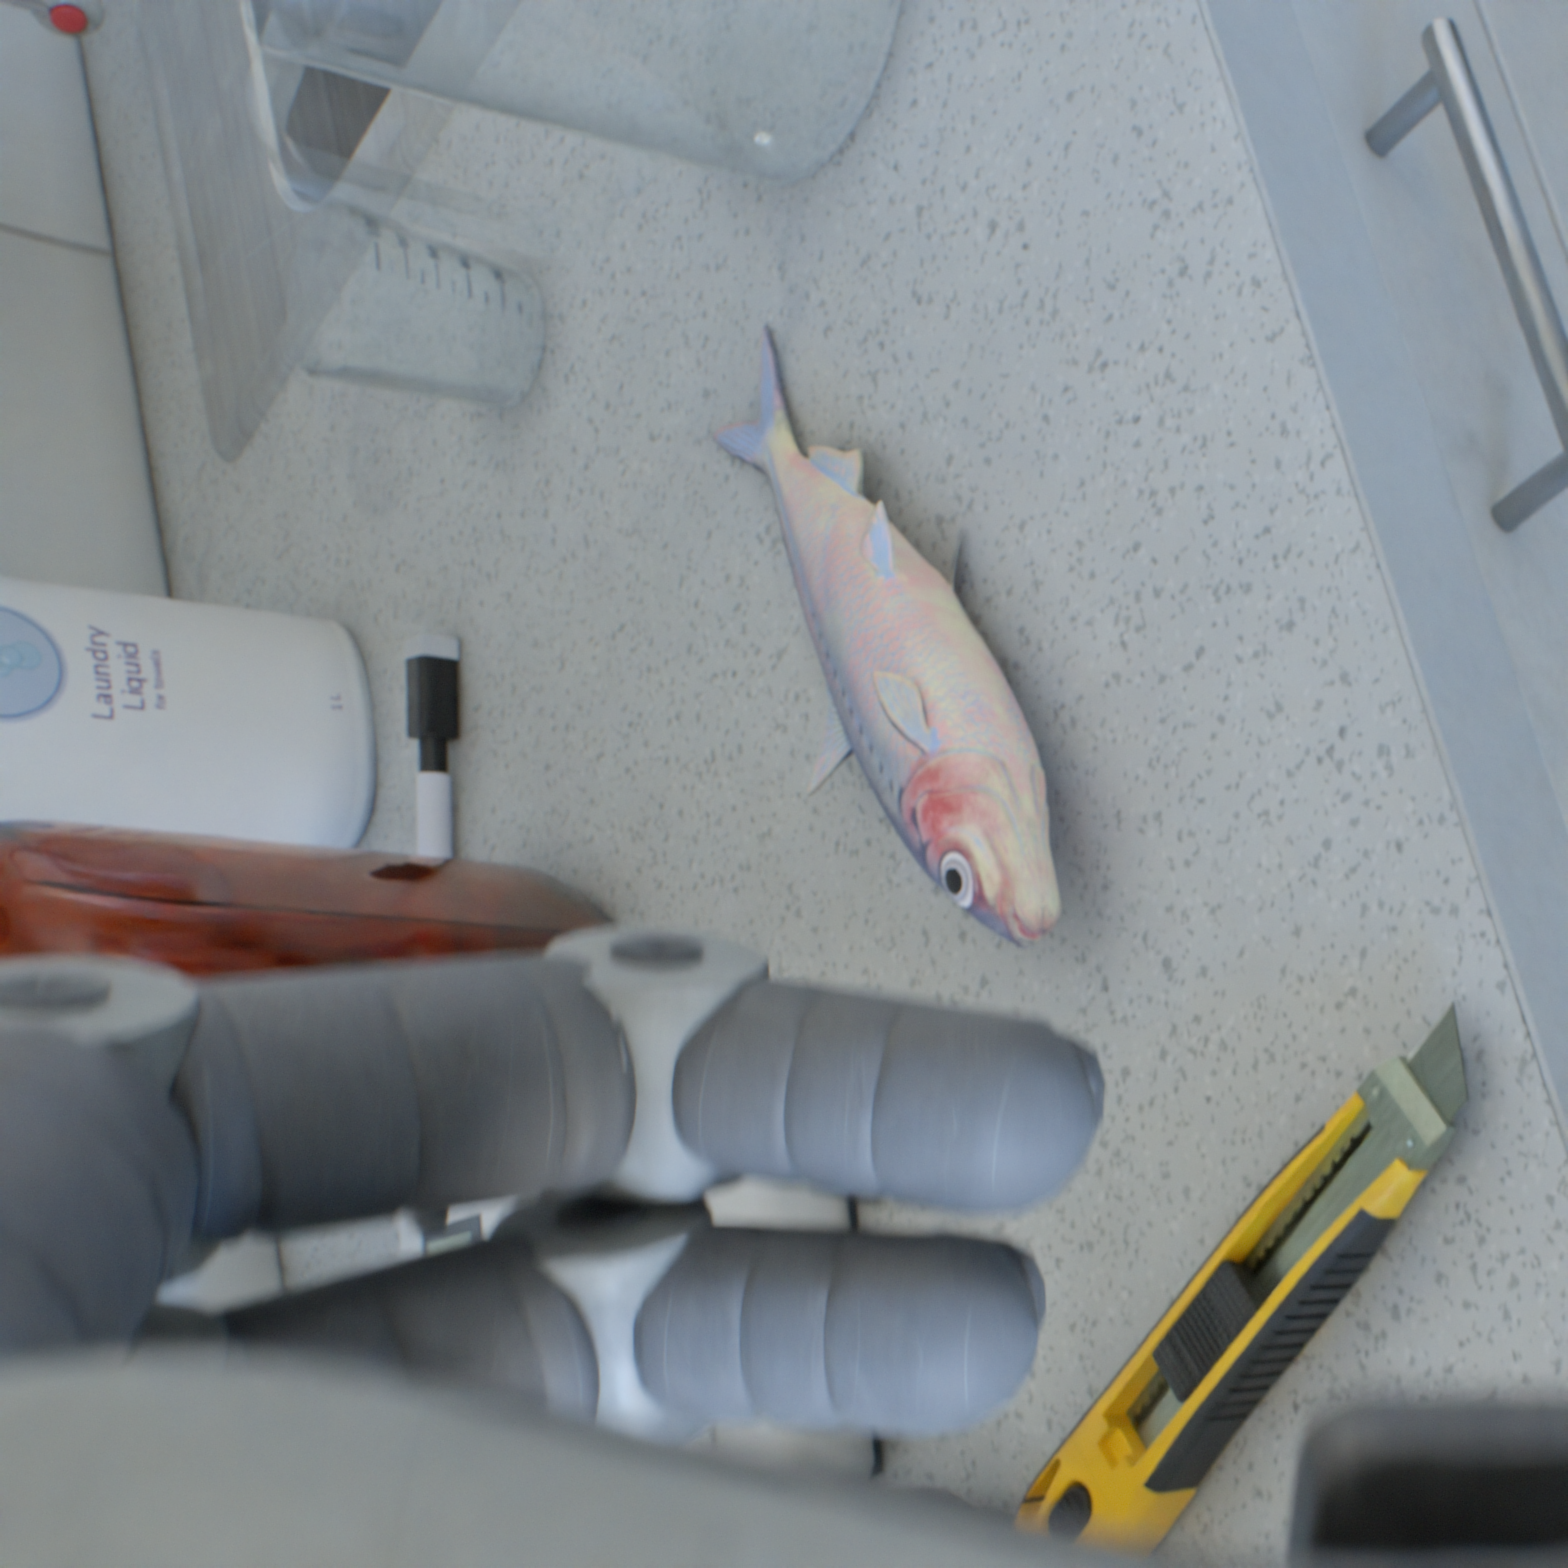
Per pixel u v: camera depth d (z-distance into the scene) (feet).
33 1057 0.387
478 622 2.579
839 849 2.080
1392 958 1.603
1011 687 1.901
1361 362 1.687
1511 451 2.125
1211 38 1.725
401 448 2.715
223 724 2.639
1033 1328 0.490
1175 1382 1.666
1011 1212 0.486
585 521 2.404
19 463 3.156
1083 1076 0.489
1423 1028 1.583
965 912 1.948
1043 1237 1.878
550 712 2.462
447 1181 0.457
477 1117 0.453
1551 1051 1.517
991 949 1.923
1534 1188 1.515
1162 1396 1.736
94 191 3.404
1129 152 1.791
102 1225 0.363
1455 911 1.561
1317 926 1.654
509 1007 0.460
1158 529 1.771
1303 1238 1.611
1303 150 1.748
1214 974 1.731
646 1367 0.481
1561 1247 1.499
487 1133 0.455
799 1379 0.477
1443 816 1.568
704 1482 0.199
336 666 2.756
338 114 3.057
